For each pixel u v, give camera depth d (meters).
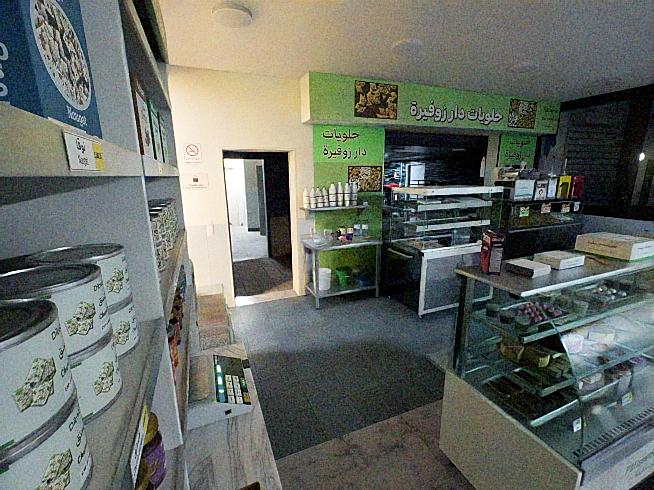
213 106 3.624
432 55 3.200
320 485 1.784
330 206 4.348
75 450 0.233
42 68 0.256
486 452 1.569
